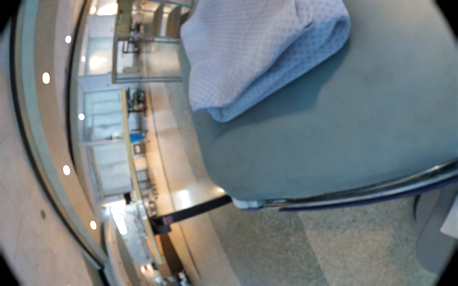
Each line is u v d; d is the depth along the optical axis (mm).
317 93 195
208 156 469
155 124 4224
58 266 1764
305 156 224
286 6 144
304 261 959
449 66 51
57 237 2283
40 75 1824
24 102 1600
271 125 270
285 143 252
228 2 255
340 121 175
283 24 136
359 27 125
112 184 6418
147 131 5666
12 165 1295
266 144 286
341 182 186
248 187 344
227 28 285
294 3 127
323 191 219
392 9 83
